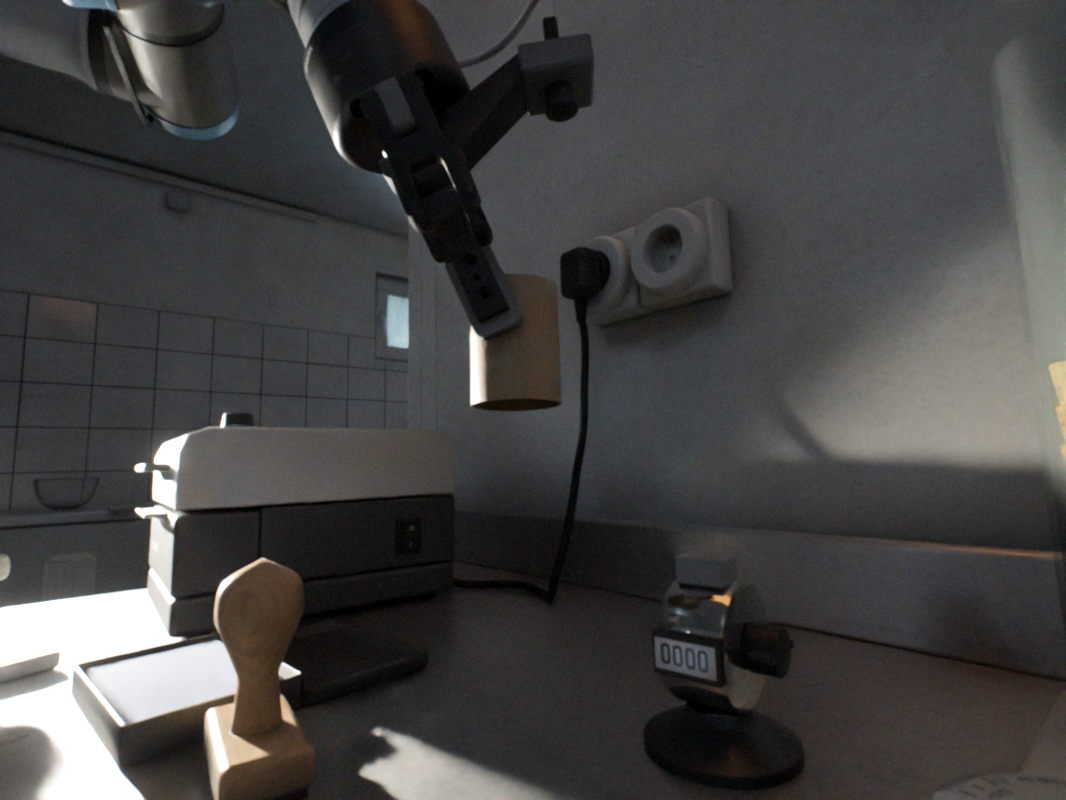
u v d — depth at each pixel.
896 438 0.374
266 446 0.418
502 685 0.295
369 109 0.226
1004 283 0.337
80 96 2.398
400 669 0.310
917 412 0.366
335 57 0.268
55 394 2.635
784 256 0.438
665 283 0.464
